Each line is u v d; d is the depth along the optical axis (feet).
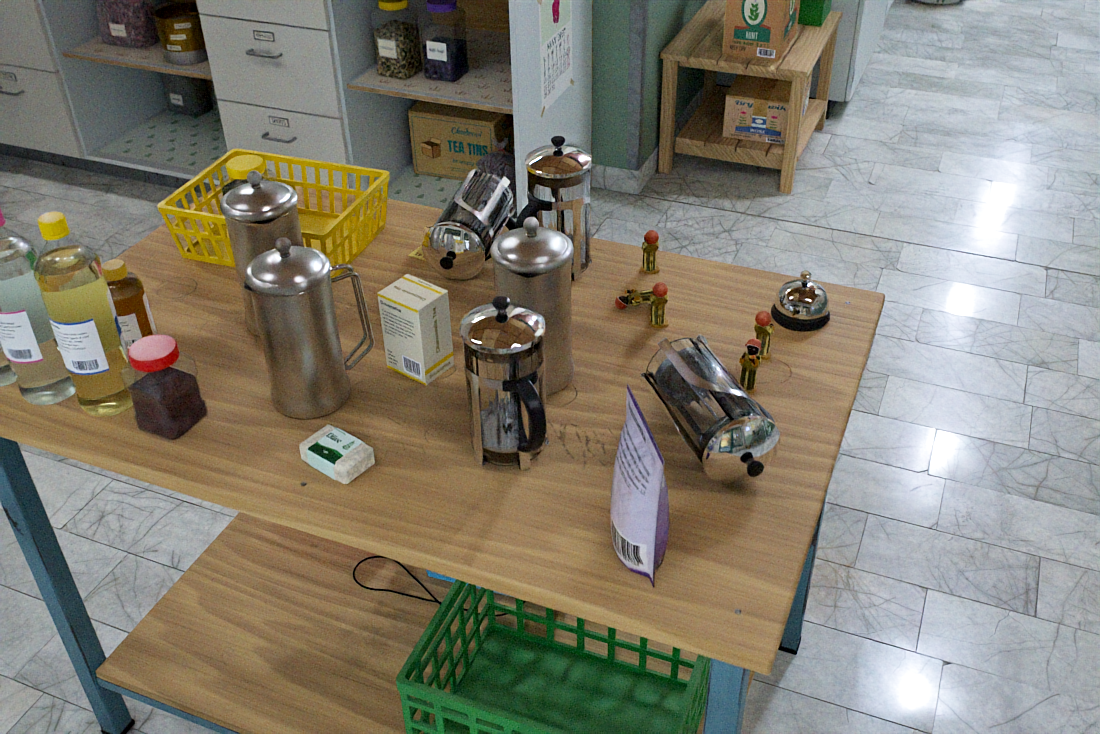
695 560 4.025
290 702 5.898
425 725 5.293
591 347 5.126
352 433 4.647
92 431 4.686
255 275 4.379
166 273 5.730
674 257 5.773
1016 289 10.281
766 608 3.835
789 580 3.938
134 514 8.025
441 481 4.395
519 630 6.182
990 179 12.102
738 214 11.541
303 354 4.524
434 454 4.529
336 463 4.346
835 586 7.353
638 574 3.975
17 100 12.077
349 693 5.940
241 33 10.352
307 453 4.425
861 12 12.550
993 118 13.415
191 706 5.886
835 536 7.728
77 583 7.485
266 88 10.613
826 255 10.837
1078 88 14.133
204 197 5.971
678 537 4.121
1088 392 9.001
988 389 9.056
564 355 4.770
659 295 5.105
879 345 9.588
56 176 12.555
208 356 5.119
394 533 4.163
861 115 13.540
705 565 4.004
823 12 12.018
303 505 4.296
